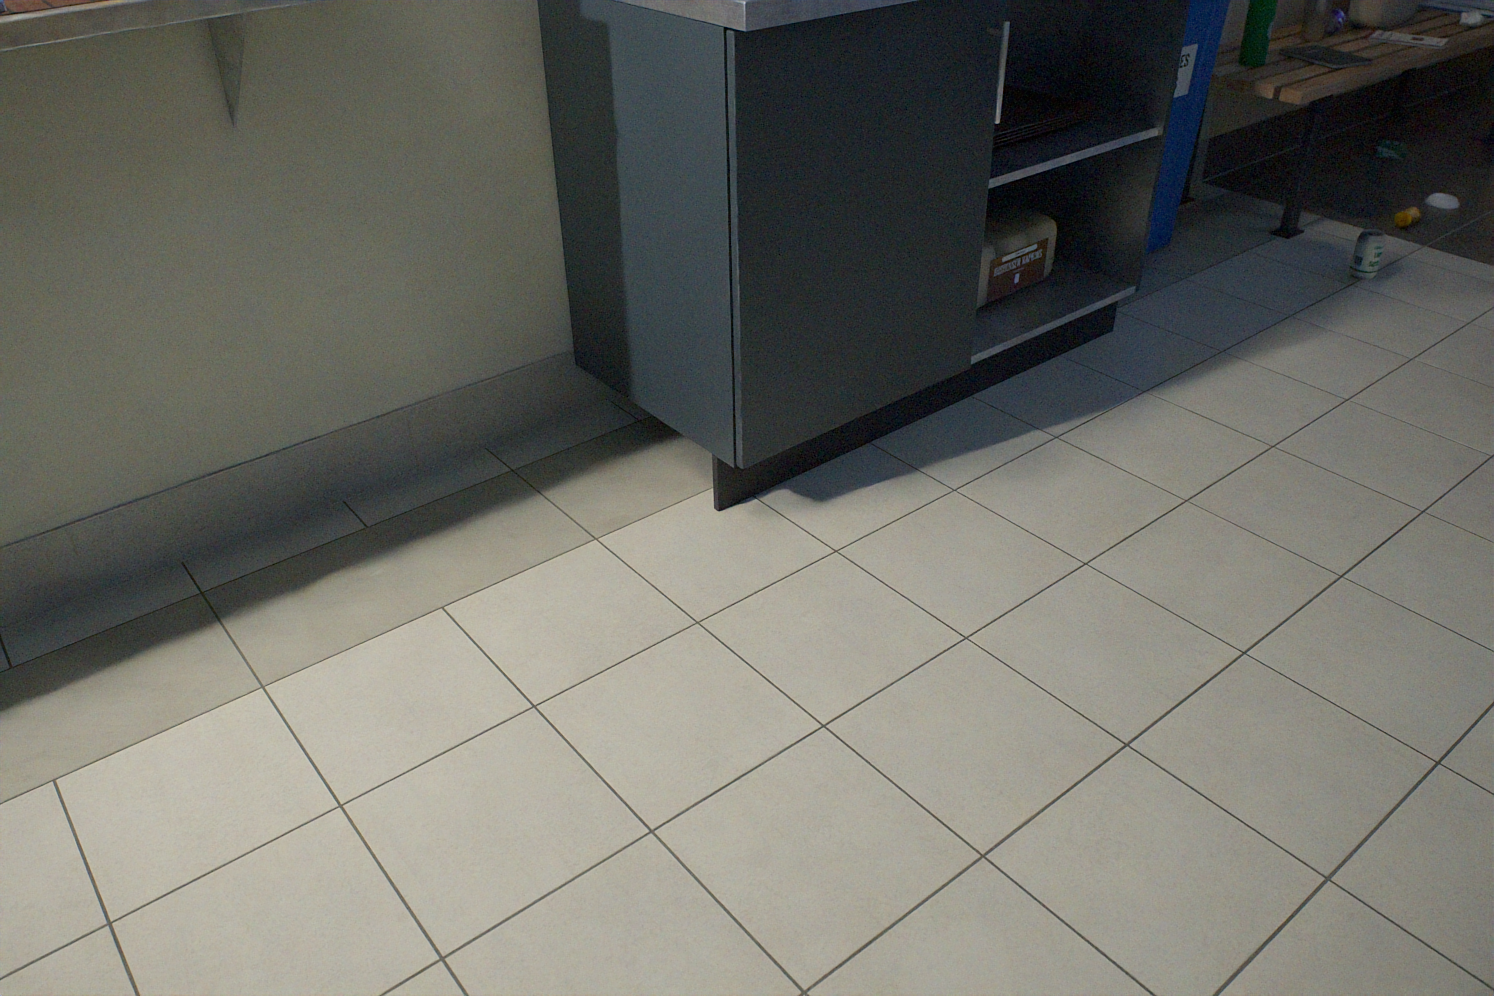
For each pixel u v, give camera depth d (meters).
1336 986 1.295
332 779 1.591
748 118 1.692
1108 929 1.368
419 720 1.686
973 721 1.665
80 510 1.880
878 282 2.029
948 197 2.050
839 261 1.944
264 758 1.626
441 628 1.862
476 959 1.350
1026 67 2.641
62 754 1.636
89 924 1.394
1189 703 1.686
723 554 2.018
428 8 1.890
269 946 1.367
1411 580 1.919
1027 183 2.761
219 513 2.030
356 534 2.089
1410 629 1.813
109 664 1.799
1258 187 3.604
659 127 1.831
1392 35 3.431
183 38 1.679
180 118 1.724
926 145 1.956
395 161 1.968
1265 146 3.816
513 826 1.518
